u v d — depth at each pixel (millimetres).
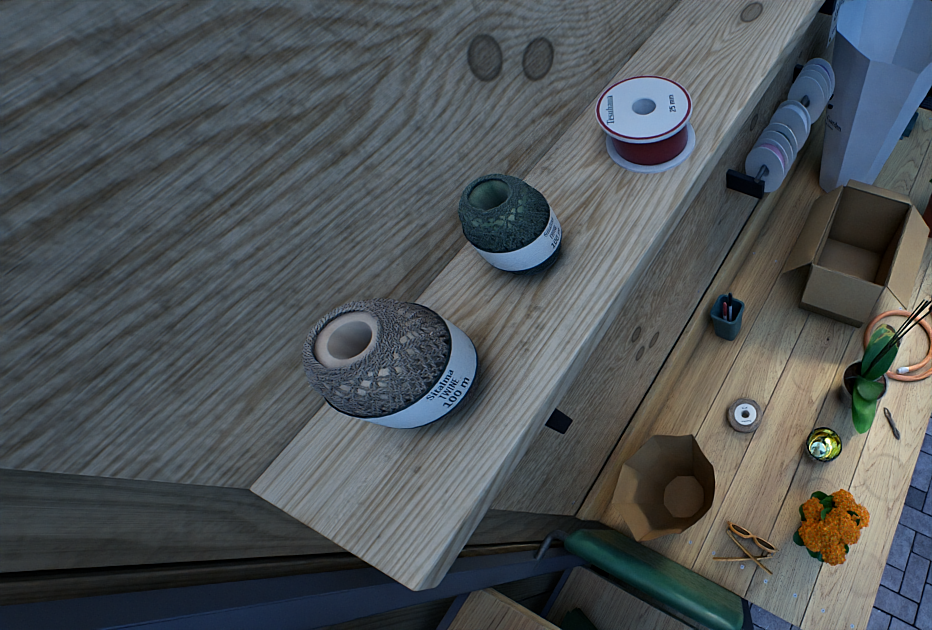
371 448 257
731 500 870
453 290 301
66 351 168
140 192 169
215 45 171
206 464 225
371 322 206
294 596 275
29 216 149
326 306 248
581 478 721
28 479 182
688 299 860
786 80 866
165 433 205
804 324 1039
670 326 825
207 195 186
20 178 144
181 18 161
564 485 668
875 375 844
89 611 195
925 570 1644
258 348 226
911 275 908
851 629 780
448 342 232
